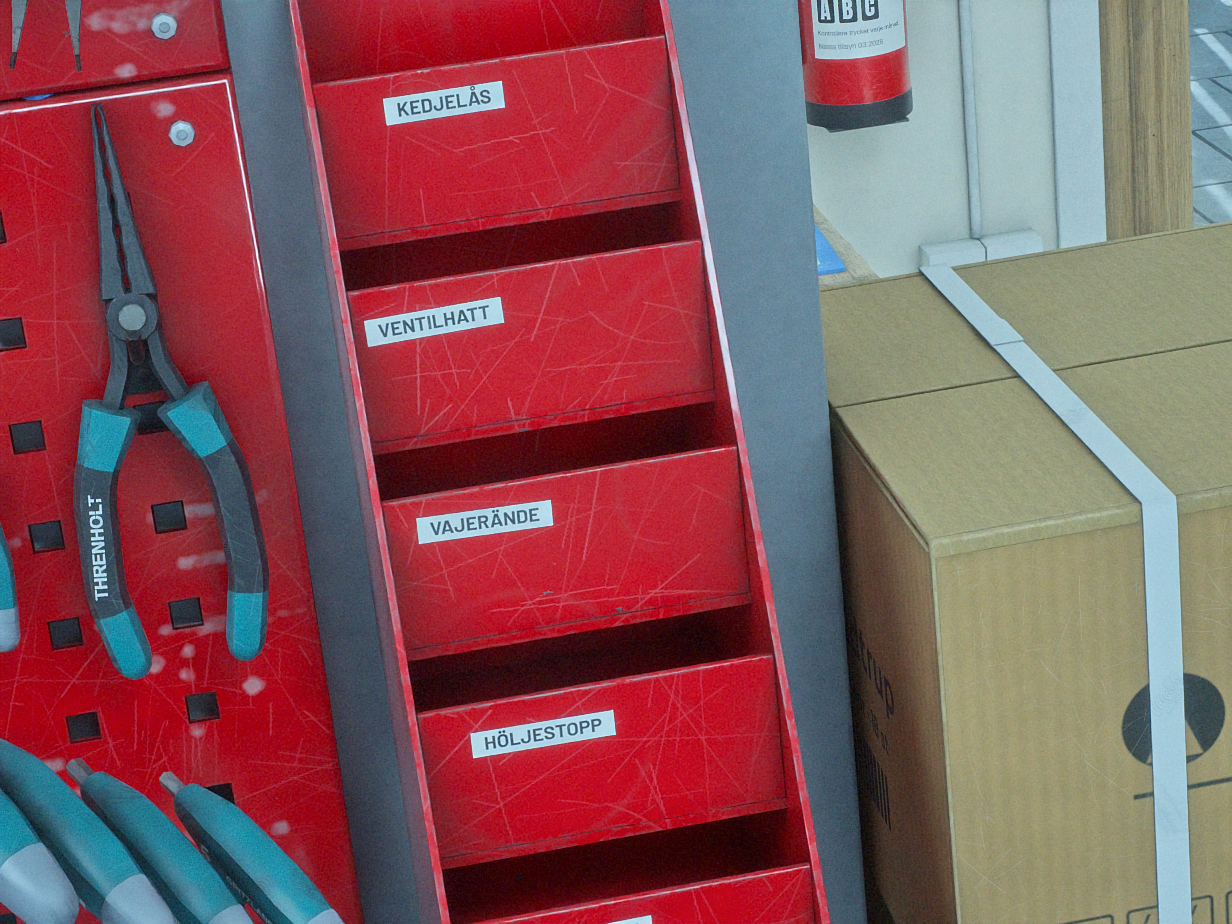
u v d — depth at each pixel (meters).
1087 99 3.906
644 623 1.057
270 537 1.001
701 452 0.922
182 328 0.967
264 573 0.973
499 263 0.995
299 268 0.986
